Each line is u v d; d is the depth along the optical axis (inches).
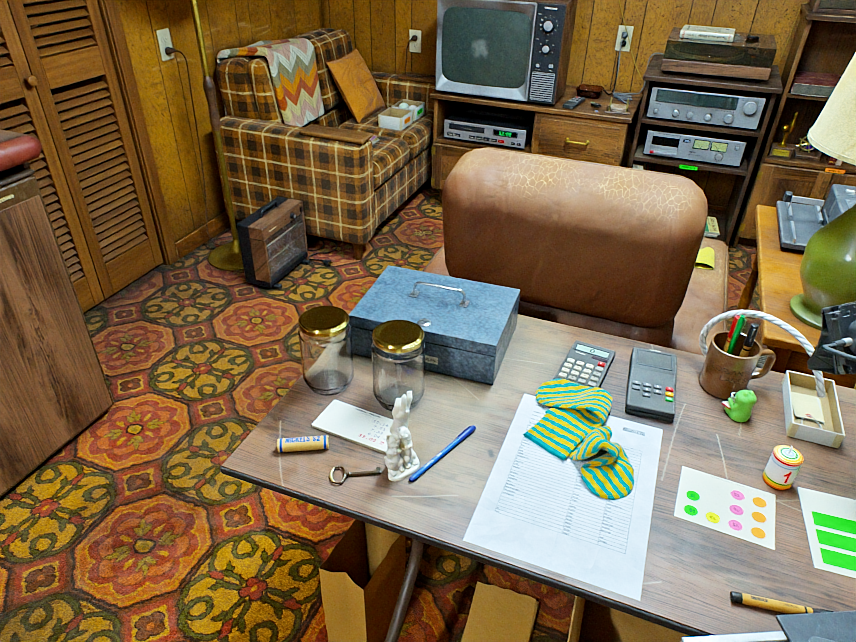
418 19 139.04
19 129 86.84
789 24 116.03
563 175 51.19
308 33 134.02
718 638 29.64
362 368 47.21
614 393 45.51
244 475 38.68
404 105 137.04
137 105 102.42
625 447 41.14
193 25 110.42
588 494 37.90
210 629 61.09
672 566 34.06
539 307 58.64
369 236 117.03
